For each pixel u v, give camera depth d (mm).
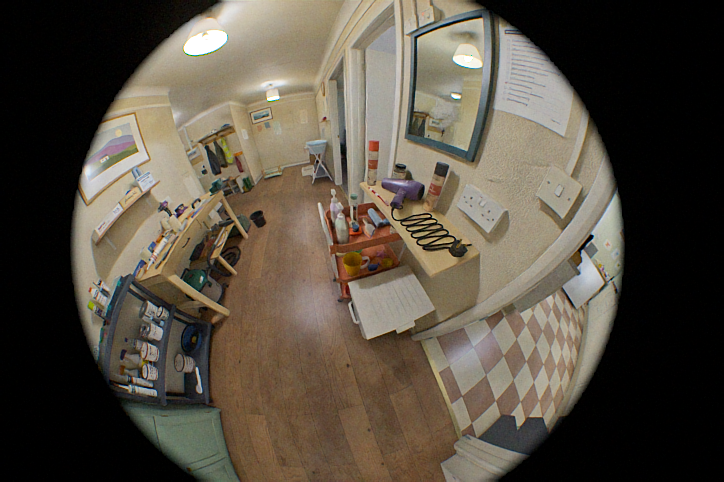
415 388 659
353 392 686
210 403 434
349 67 671
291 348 900
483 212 298
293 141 3734
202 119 1532
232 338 894
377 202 563
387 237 637
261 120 2891
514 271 241
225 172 2753
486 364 632
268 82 1471
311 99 2882
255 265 1457
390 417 535
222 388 571
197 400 337
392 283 700
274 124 3136
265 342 913
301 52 772
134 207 358
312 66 1238
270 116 2901
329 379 753
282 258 1520
